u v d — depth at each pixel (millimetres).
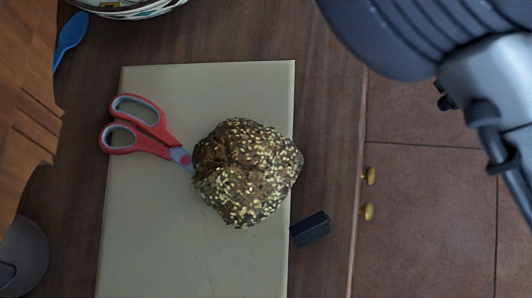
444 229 1489
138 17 710
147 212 690
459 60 202
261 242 659
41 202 715
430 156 1550
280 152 651
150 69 745
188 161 690
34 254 656
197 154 677
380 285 1474
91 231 694
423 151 1557
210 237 669
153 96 733
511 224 1464
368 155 1578
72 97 752
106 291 669
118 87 745
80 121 739
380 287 1472
